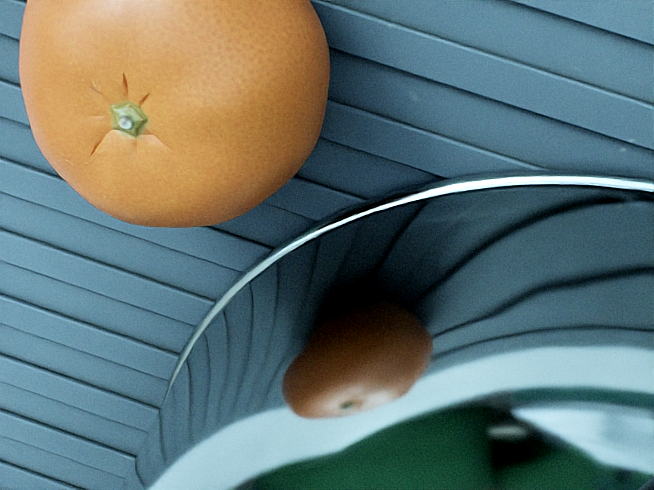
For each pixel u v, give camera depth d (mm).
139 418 251
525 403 146
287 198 209
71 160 171
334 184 207
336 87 196
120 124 164
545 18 180
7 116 214
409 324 164
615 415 143
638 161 190
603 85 184
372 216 199
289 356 173
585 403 145
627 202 183
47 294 239
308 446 154
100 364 247
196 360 207
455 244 179
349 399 157
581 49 182
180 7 156
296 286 193
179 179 169
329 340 170
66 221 227
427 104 194
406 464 145
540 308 160
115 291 232
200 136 164
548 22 180
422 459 145
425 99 193
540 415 144
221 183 169
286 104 165
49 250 230
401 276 177
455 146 195
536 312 159
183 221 177
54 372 251
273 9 163
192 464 169
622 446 140
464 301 165
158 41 157
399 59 188
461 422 146
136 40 158
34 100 170
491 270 170
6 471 272
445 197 194
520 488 138
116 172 169
